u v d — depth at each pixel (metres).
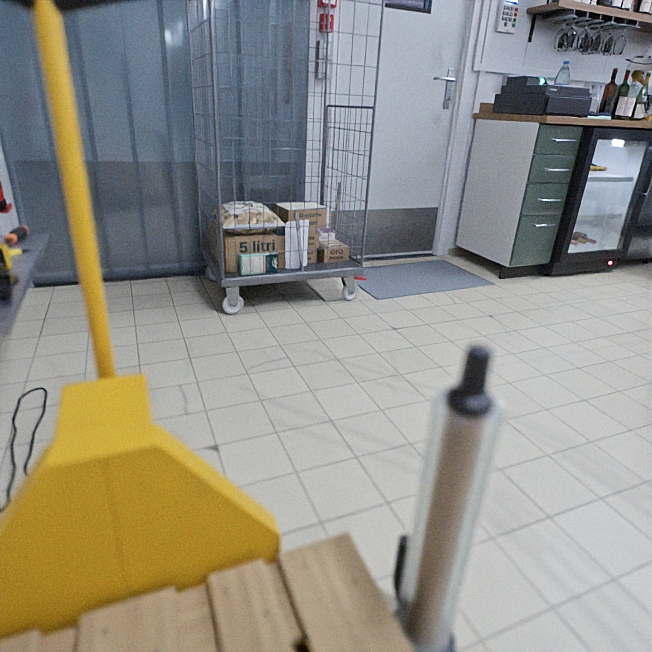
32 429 1.373
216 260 2.151
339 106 2.333
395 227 3.097
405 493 1.216
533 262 2.840
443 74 2.806
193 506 0.775
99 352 0.864
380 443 1.394
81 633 0.722
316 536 1.080
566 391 1.716
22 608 0.725
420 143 2.927
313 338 2.007
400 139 2.864
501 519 1.153
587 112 2.570
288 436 1.403
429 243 3.255
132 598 0.803
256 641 0.724
